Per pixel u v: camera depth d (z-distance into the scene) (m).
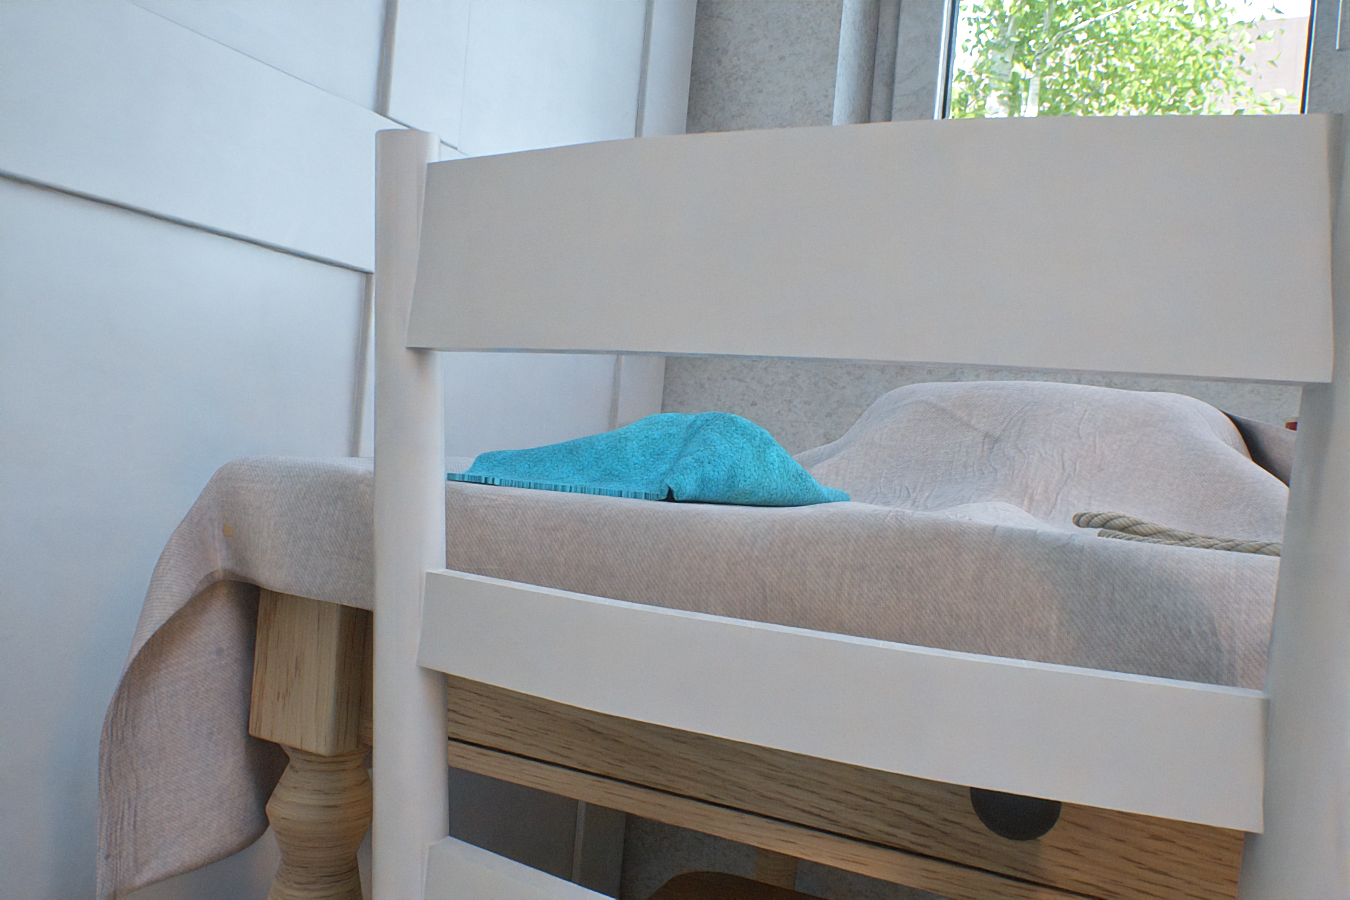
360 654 0.608
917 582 0.413
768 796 0.494
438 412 0.452
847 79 1.437
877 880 1.347
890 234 0.337
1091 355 0.317
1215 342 0.307
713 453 0.649
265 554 0.581
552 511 0.502
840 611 0.426
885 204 0.338
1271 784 0.316
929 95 1.459
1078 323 0.318
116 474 0.771
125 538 0.781
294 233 0.881
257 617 0.651
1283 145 0.303
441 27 1.013
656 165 0.374
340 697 0.597
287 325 0.895
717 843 1.449
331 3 0.908
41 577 0.729
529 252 0.403
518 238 0.406
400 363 0.440
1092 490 0.709
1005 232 0.324
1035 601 0.390
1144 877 0.420
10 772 0.721
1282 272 0.303
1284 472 0.790
